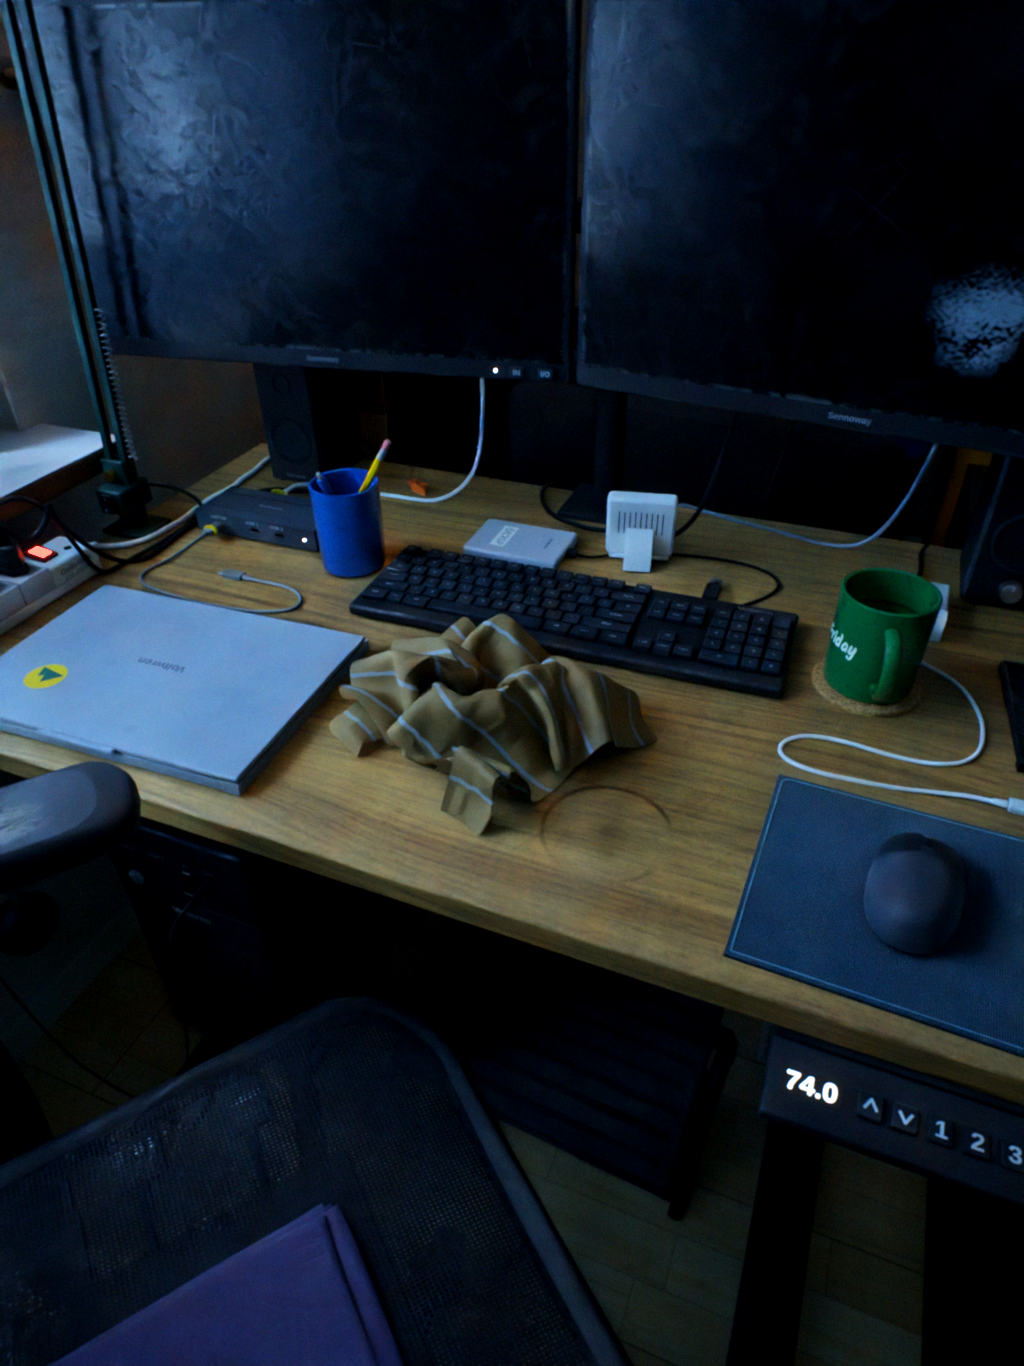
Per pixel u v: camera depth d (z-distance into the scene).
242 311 0.939
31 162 1.050
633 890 0.624
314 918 0.985
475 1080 1.201
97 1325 0.577
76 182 0.903
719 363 0.810
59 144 0.843
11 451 1.060
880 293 0.714
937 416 0.740
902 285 0.704
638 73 0.720
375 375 1.512
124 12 0.801
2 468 1.018
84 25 0.816
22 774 0.764
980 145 0.633
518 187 0.804
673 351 0.826
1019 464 0.829
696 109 0.712
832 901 0.610
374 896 1.125
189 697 0.784
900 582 0.783
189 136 0.849
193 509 1.127
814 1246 1.108
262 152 0.841
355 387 1.541
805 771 0.721
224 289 0.930
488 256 0.845
